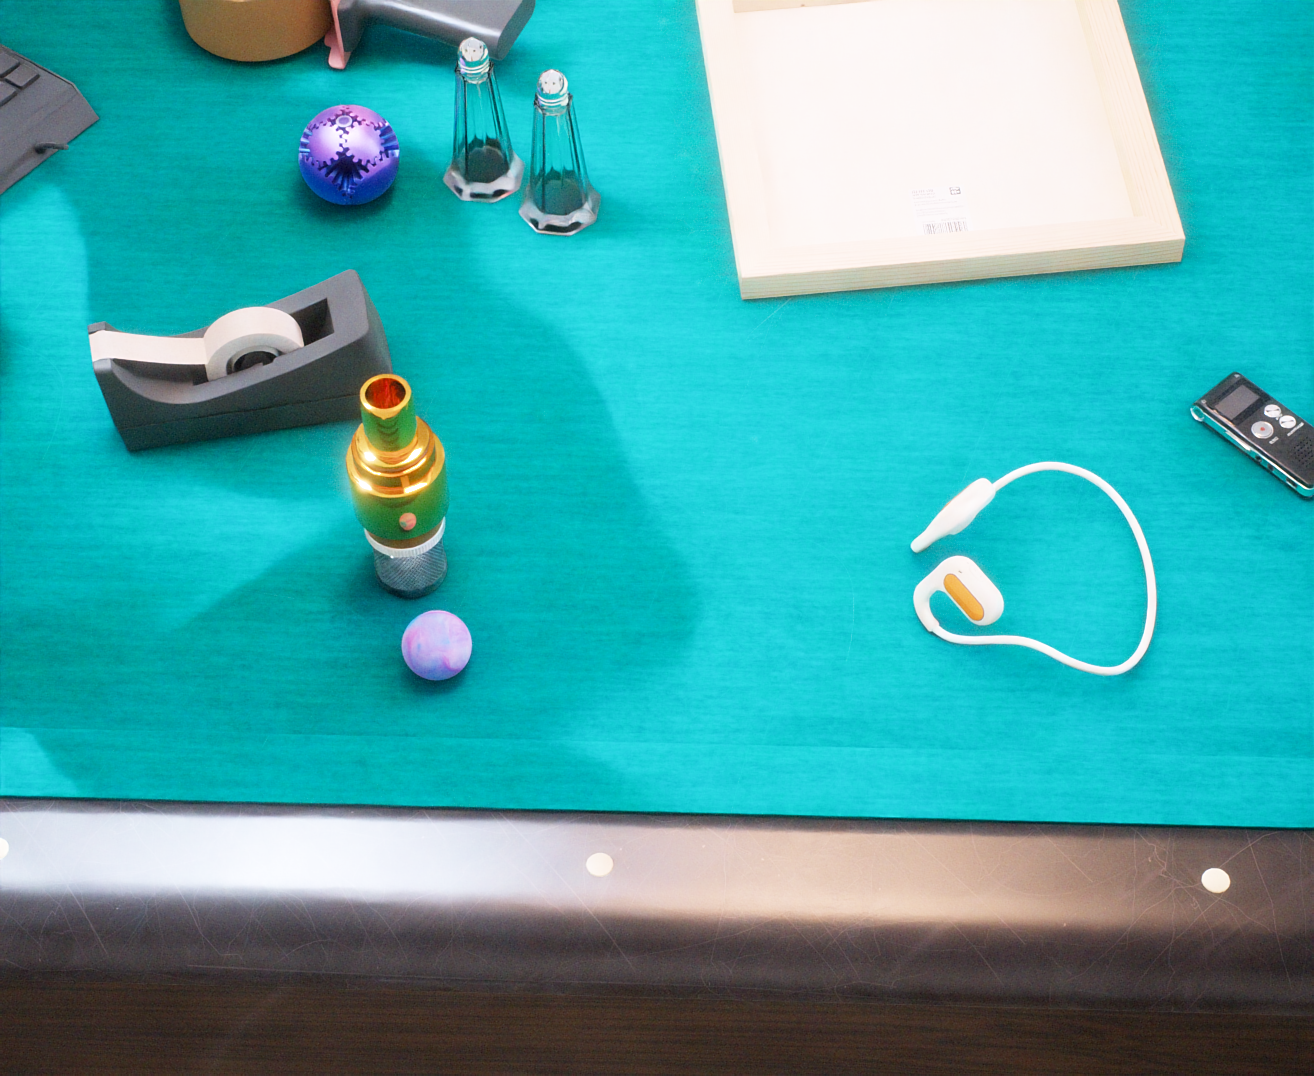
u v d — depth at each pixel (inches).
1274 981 52.10
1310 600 58.62
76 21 69.98
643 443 61.54
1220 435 61.16
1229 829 53.59
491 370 62.89
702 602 58.96
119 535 60.38
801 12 69.36
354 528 60.34
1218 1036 54.43
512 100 67.95
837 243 63.90
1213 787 54.12
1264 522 59.85
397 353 63.25
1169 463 60.86
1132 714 57.04
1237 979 52.13
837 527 60.04
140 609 59.20
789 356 62.92
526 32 69.35
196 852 53.82
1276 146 66.43
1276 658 57.77
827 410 61.97
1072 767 54.47
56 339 63.74
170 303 64.31
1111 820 53.74
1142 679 57.54
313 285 64.54
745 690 57.62
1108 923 52.48
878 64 68.21
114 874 53.57
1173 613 58.50
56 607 59.28
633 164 66.58
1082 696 57.33
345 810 54.30
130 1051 56.98
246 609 59.13
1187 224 65.01
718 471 61.03
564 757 54.88
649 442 61.55
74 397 62.71
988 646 58.12
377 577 59.25
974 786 54.26
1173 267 64.23
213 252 65.22
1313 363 62.43
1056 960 52.30
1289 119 66.94
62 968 53.21
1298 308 63.40
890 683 57.63
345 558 59.87
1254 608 58.53
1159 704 57.17
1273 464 60.24
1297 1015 52.58
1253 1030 54.18
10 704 57.85
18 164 66.70
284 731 57.29
